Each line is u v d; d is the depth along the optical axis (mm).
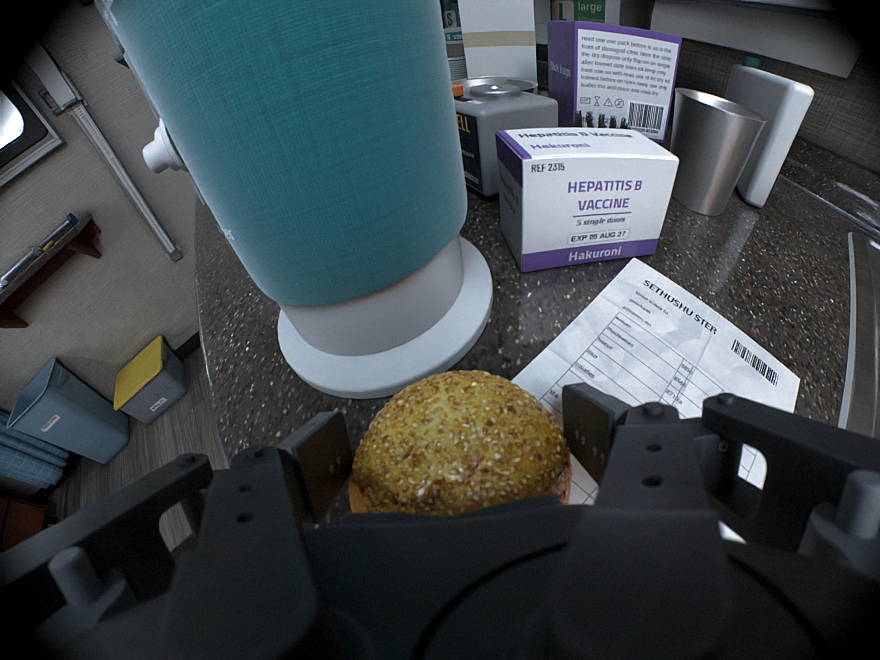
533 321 154
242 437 135
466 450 86
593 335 145
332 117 62
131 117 670
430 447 88
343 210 82
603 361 136
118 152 709
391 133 73
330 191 76
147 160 67
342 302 111
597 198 139
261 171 66
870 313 113
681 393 121
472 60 342
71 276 794
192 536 56
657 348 136
